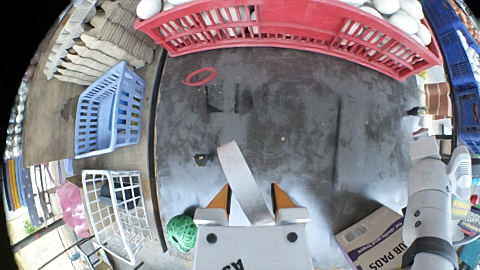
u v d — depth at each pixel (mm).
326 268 341
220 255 72
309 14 138
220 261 70
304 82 260
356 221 312
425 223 96
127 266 1589
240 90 267
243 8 147
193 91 268
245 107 274
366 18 102
